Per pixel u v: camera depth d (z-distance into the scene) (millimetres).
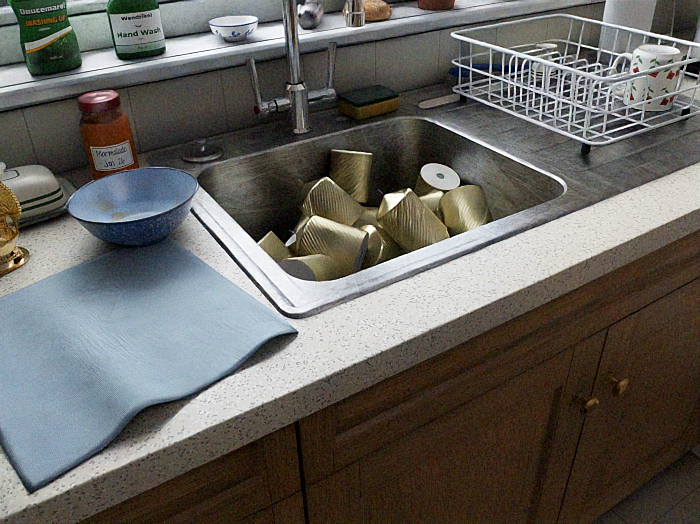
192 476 581
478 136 1015
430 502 843
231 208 994
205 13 1075
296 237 877
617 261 745
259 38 1040
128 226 687
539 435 940
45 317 619
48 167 929
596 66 1208
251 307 641
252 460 618
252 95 1055
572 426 980
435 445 779
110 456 484
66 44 888
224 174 964
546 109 1050
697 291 1009
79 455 483
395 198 886
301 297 652
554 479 1040
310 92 1032
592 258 710
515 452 914
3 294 674
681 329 1052
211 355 579
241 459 603
